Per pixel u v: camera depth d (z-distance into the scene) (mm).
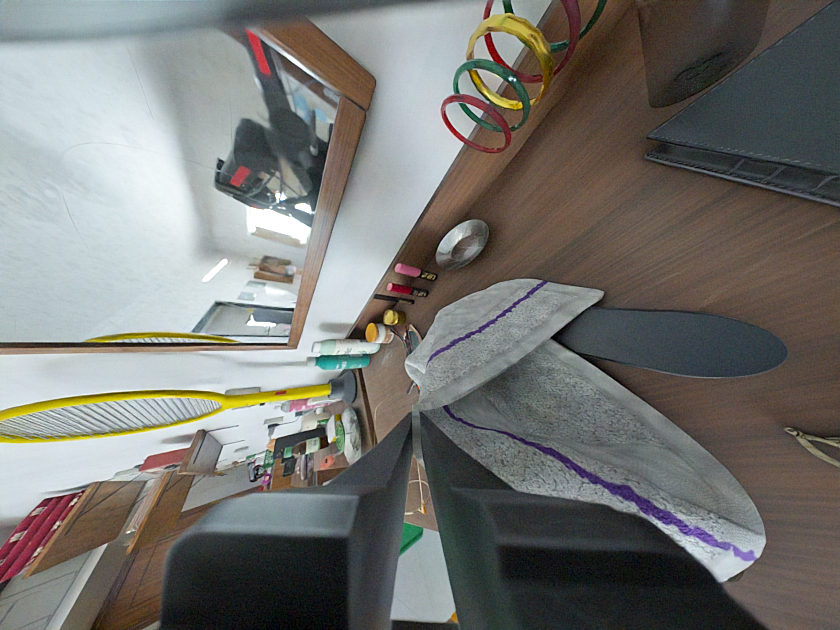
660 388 101
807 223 78
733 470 82
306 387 456
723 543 60
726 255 91
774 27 91
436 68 145
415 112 162
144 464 655
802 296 76
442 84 153
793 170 78
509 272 184
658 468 75
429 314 279
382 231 247
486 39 140
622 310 107
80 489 1100
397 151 181
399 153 183
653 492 68
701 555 60
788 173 79
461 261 239
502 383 154
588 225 138
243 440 1182
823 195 75
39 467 625
